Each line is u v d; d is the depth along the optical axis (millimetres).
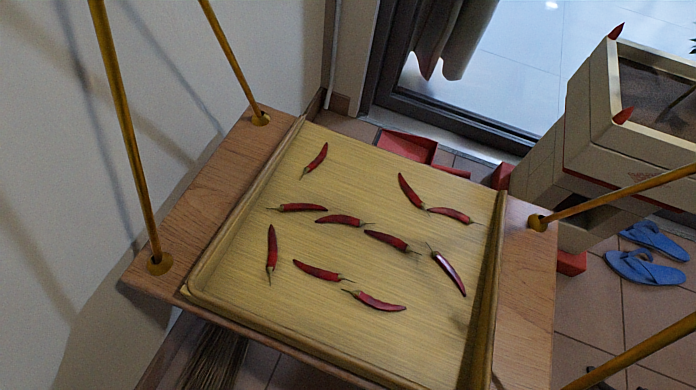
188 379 855
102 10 282
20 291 410
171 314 809
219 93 664
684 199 744
